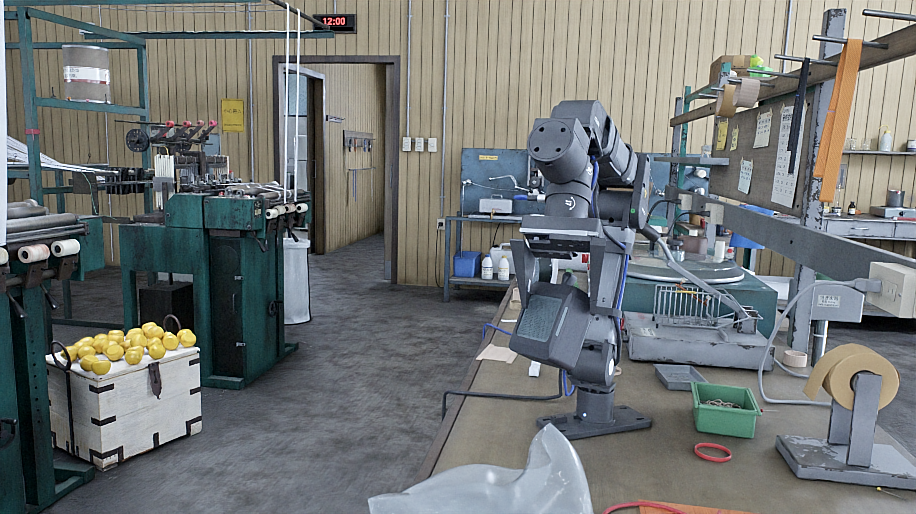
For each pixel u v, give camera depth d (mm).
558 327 822
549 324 834
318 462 2619
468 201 5724
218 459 2620
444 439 1035
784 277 5321
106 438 2490
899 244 5330
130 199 6569
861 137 5266
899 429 3106
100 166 4215
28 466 2182
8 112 6680
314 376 3607
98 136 6533
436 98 5852
